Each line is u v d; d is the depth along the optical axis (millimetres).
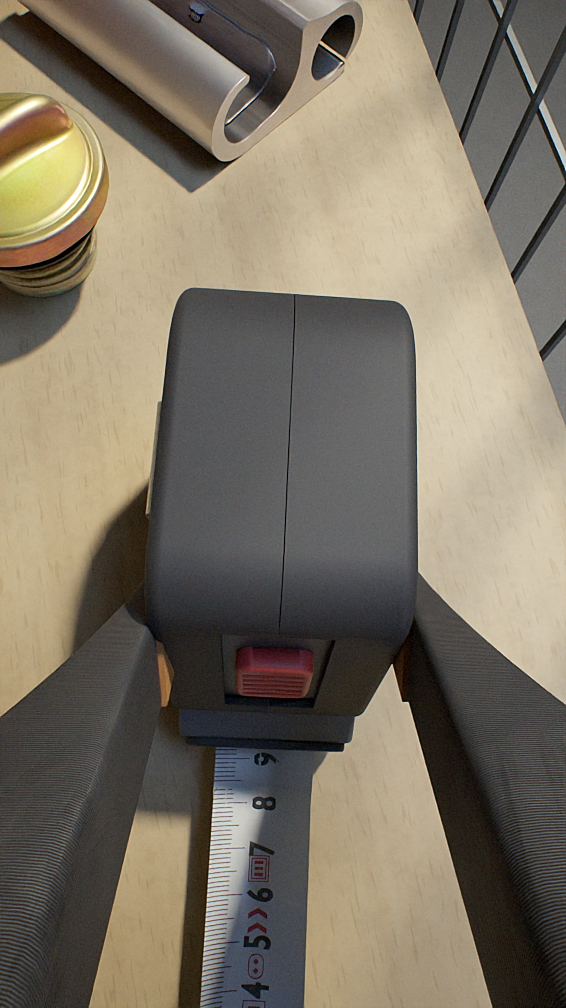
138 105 235
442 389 211
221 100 204
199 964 165
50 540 192
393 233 226
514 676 97
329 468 113
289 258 221
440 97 243
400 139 237
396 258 223
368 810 177
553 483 204
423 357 213
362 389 117
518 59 339
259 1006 152
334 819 176
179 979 164
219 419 114
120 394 205
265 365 118
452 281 222
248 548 109
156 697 116
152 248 220
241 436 114
